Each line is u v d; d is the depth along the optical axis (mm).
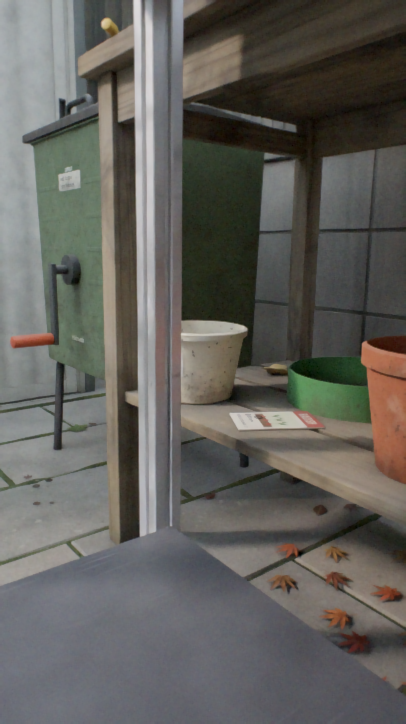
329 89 922
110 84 847
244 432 751
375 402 601
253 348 1664
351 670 390
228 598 469
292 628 433
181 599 467
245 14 617
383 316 1296
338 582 914
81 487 1266
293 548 1001
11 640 415
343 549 1016
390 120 998
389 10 480
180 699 363
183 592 476
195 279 1177
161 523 694
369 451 686
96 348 1201
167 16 587
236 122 1022
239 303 1270
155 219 613
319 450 687
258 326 1636
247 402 900
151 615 446
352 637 773
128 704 358
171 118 604
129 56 779
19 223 1839
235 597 470
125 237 906
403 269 1236
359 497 575
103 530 1077
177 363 666
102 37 2205
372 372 595
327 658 401
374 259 1293
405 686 700
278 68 595
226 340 848
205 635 423
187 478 1324
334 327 1410
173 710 354
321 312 1438
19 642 413
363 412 797
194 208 1140
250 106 1038
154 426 663
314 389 831
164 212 619
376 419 606
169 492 698
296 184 1179
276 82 888
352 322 1364
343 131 1081
